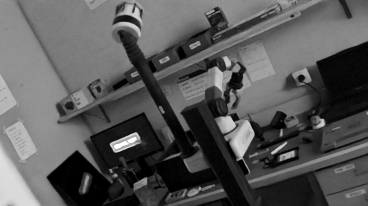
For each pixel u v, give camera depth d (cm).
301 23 245.5
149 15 274.6
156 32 277.2
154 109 298.1
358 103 222.7
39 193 264.3
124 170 282.9
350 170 194.4
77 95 289.1
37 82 294.9
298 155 210.7
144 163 304.4
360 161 191.2
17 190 27.9
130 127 293.0
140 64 186.0
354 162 192.4
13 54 285.2
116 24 183.1
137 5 191.9
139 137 293.7
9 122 264.2
